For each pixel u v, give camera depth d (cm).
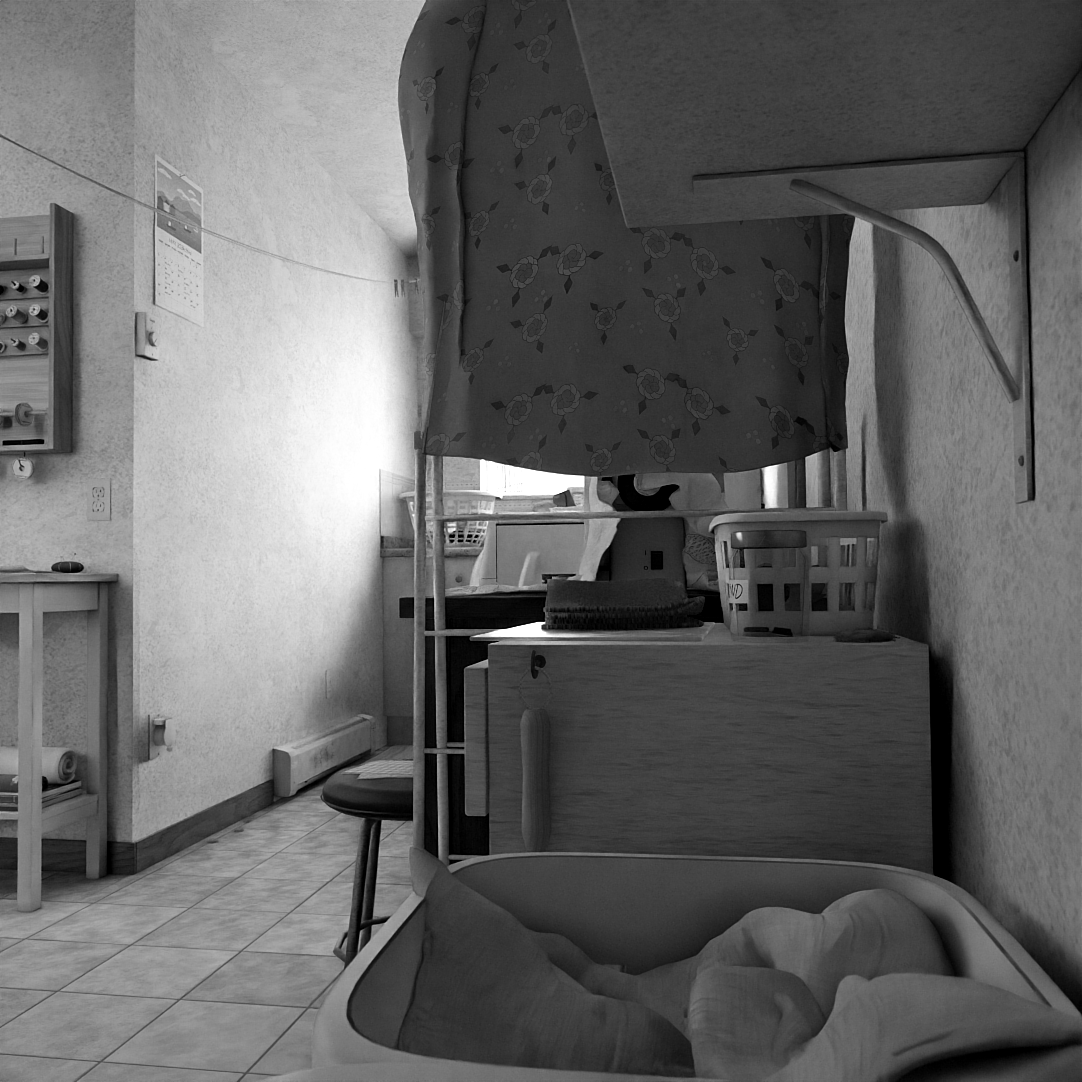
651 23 47.0
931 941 62.3
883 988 46.5
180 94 307.5
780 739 84.9
